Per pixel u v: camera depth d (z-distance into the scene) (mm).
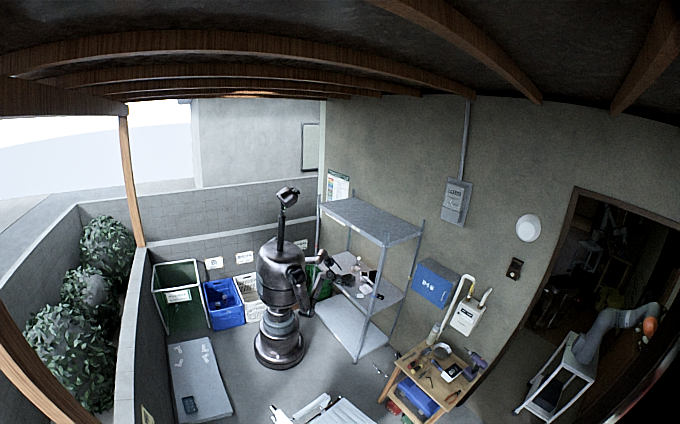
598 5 111
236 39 630
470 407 1190
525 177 1013
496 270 1192
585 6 137
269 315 1932
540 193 926
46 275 1951
